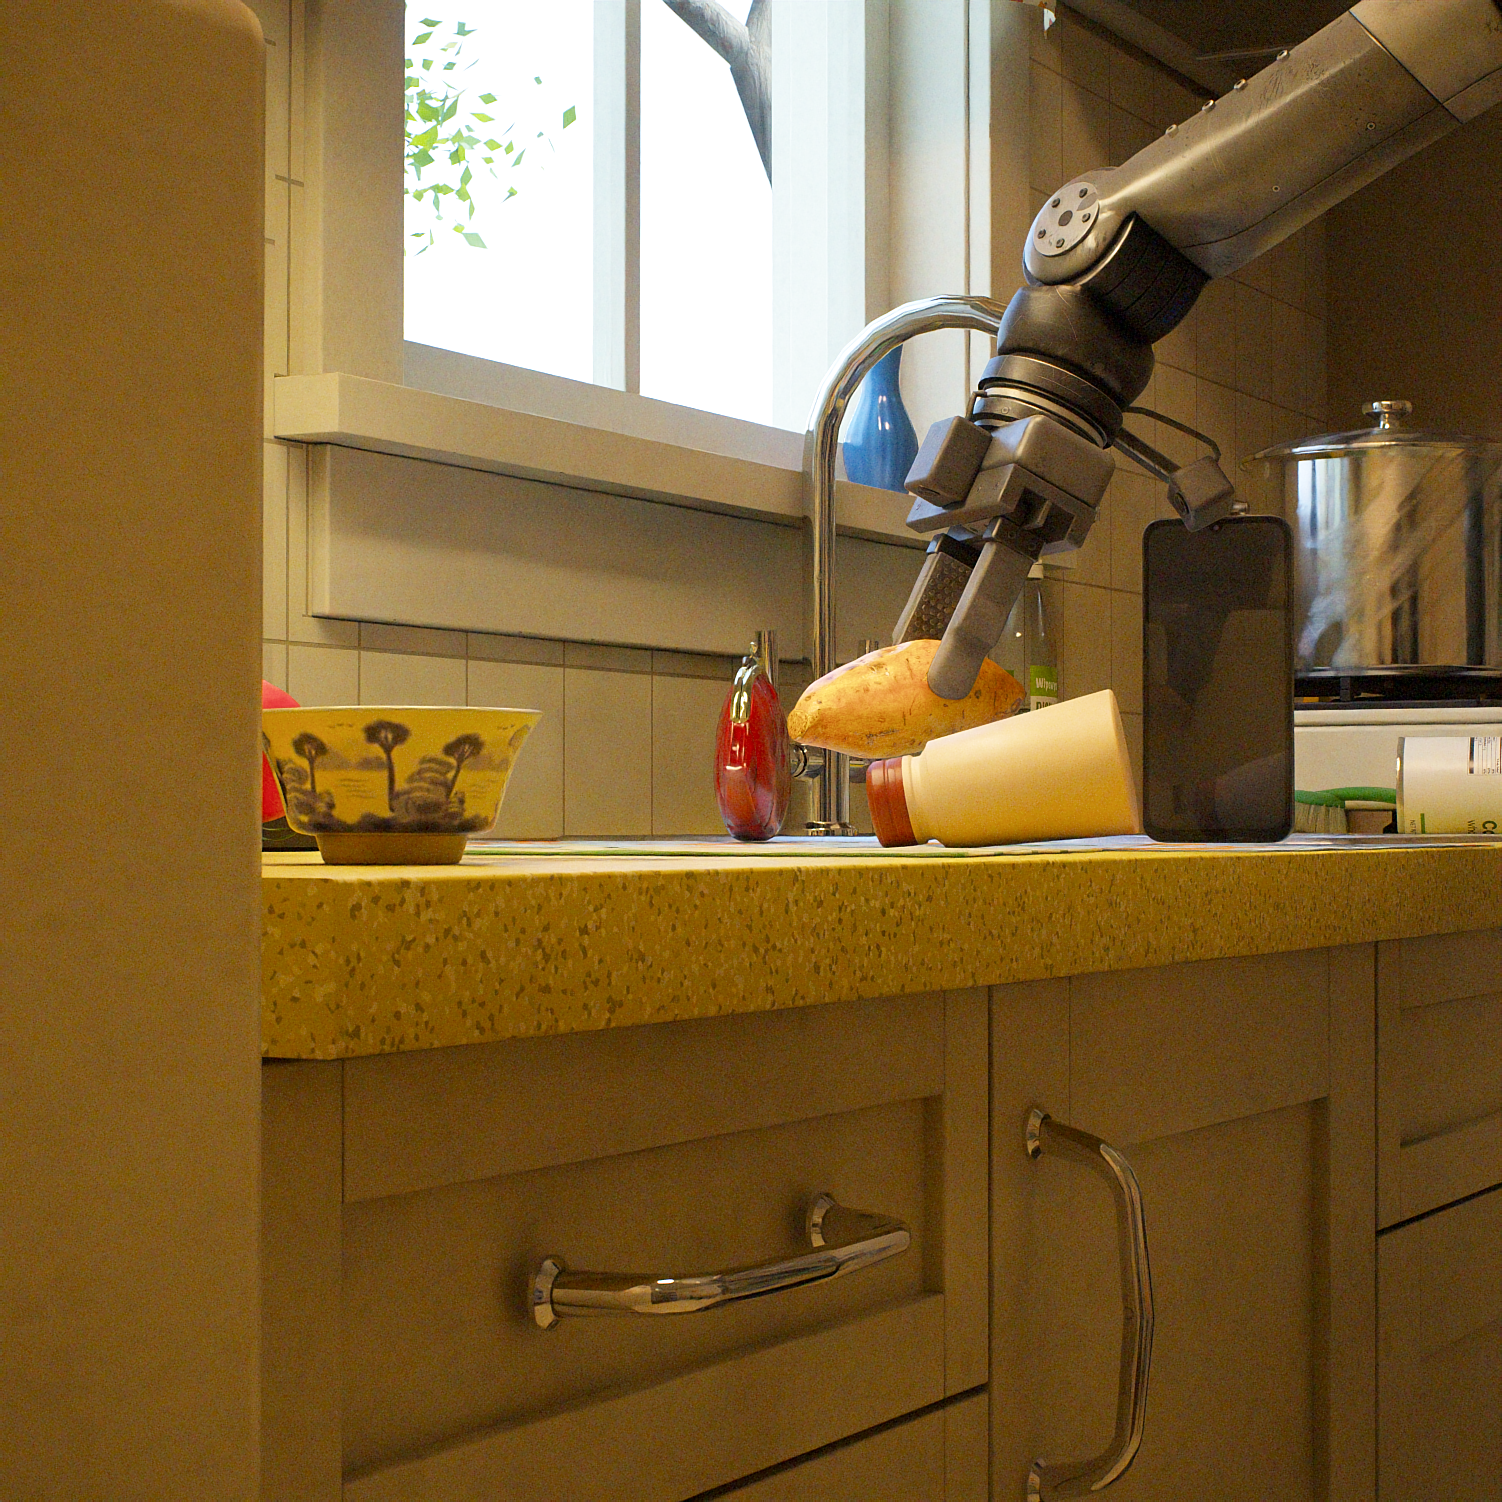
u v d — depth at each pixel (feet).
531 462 5.939
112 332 1.956
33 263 1.892
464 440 5.737
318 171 5.524
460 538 5.910
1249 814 5.169
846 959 2.947
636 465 6.287
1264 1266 4.461
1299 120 4.511
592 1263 2.835
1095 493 4.600
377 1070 2.499
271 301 5.451
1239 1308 4.366
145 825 1.980
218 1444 2.038
